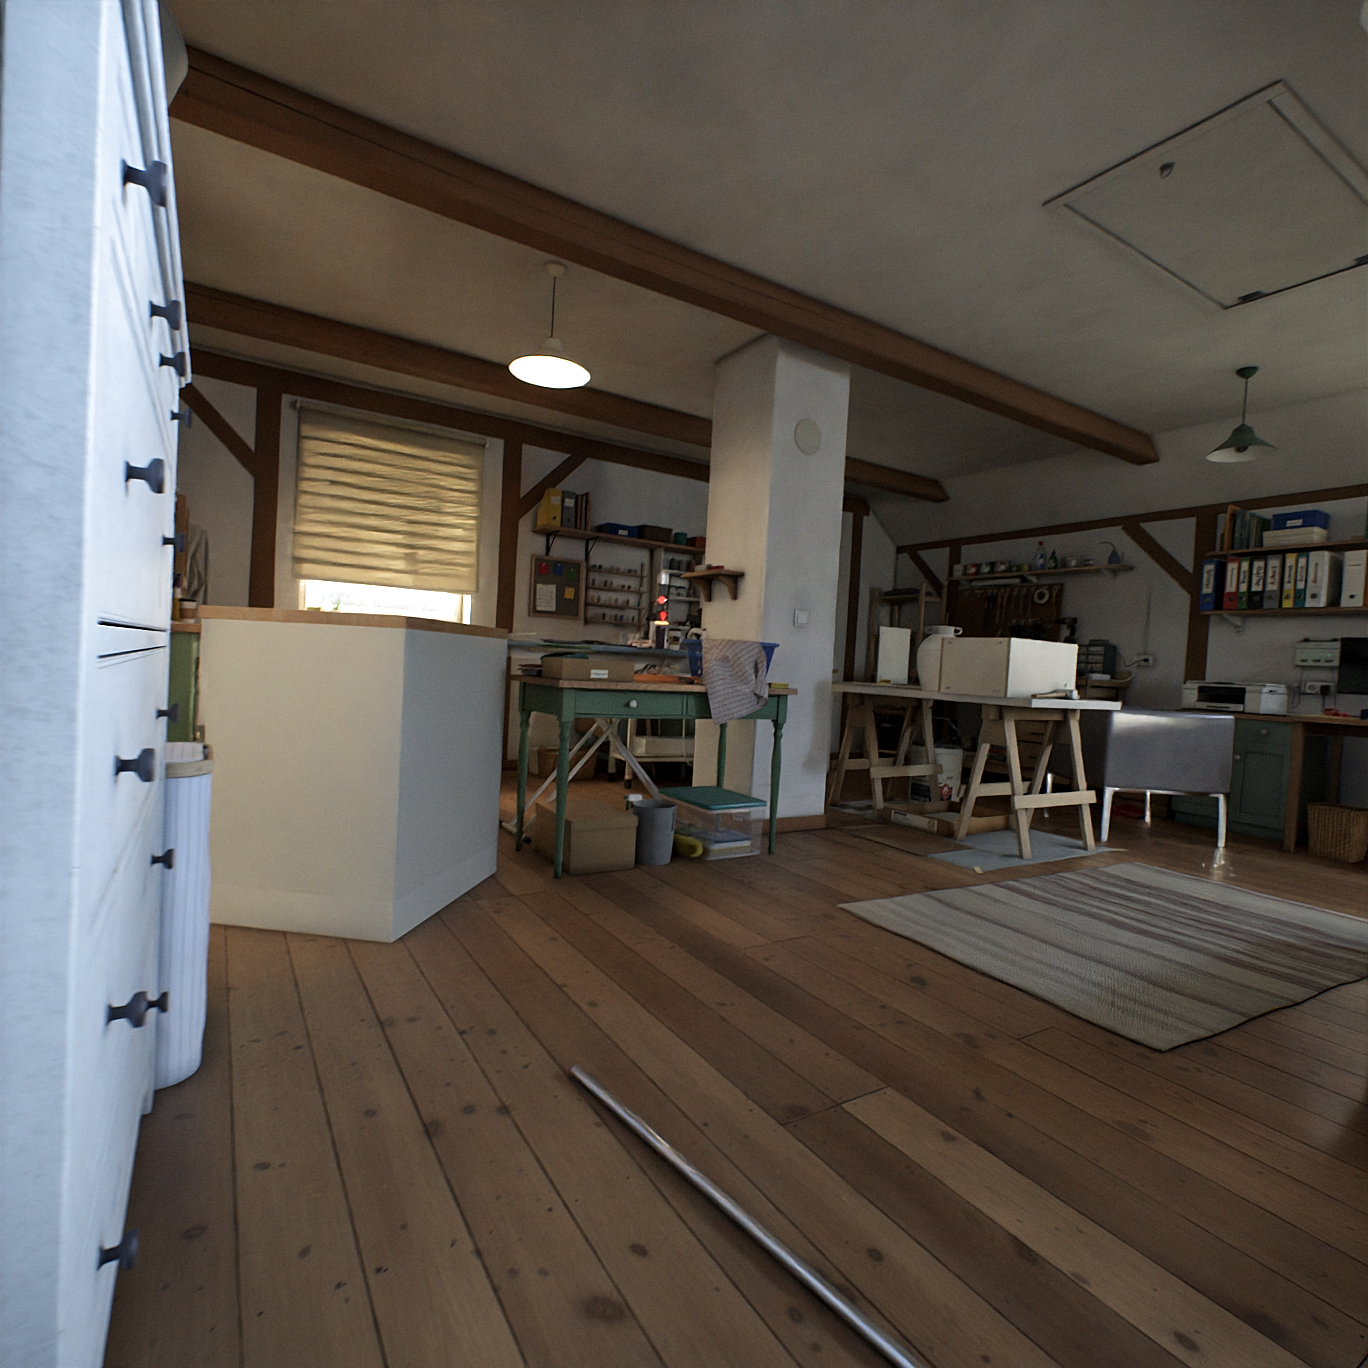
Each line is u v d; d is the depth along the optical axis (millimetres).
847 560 7036
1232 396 4205
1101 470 5340
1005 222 2726
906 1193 1214
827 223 2792
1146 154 2325
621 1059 1573
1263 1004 2012
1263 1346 965
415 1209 1120
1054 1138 1382
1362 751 4343
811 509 3846
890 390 4396
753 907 2619
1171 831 4463
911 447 5468
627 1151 1281
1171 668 5223
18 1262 469
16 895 459
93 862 564
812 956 2199
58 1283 480
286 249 3190
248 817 2179
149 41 576
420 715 2215
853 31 1951
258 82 2209
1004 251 2911
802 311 3329
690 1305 979
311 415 4595
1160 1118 1466
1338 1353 961
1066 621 5732
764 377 3753
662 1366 892
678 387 4535
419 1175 1193
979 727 6515
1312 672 4552
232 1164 1194
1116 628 5551
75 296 459
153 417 910
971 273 3081
